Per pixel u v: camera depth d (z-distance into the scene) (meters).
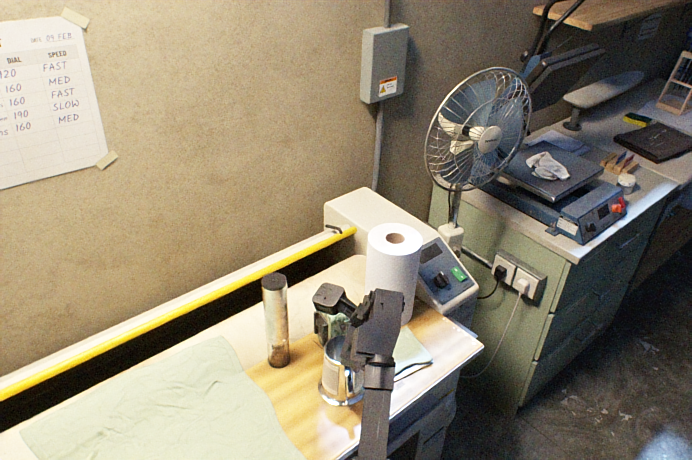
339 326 1.245
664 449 2.280
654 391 2.516
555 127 2.539
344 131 1.672
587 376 2.552
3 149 1.059
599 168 1.990
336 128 1.643
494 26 1.935
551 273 1.883
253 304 1.499
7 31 0.974
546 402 2.417
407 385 1.261
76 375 1.215
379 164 1.809
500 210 1.950
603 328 2.621
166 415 1.141
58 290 1.277
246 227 1.585
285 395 1.211
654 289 3.090
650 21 2.803
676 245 2.994
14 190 1.109
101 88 1.130
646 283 3.126
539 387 2.312
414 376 1.283
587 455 2.228
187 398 1.173
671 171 2.293
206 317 1.406
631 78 2.701
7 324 1.232
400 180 1.987
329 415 1.181
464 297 1.508
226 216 1.515
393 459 1.966
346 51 1.529
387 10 1.523
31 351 1.304
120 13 1.088
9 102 1.028
